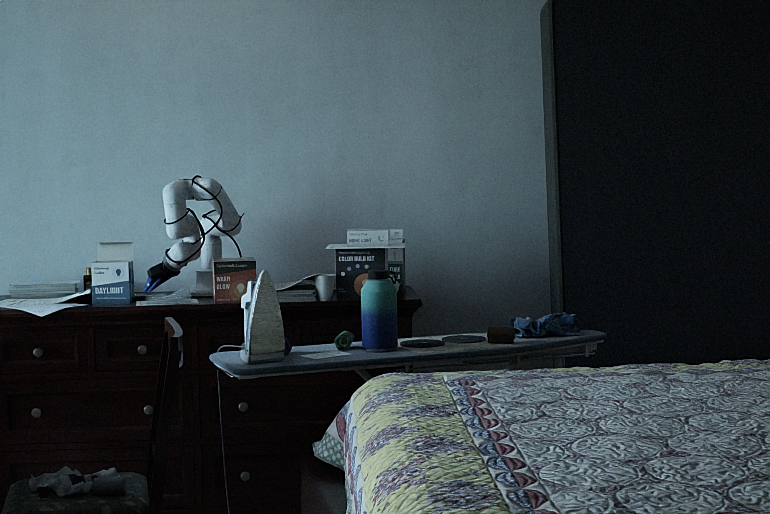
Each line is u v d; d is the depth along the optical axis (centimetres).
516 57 503.6
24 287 481.6
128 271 458.7
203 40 495.4
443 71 502.2
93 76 493.8
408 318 461.7
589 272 475.2
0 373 454.6
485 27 501.9
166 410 350.3
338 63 499.4
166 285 501.9
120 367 457.2
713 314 476.7
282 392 462.4
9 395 456.2
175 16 494.0
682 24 484.7
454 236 507.7
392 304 409.9
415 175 504.8
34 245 497.5
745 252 479.3
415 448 261.8
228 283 455.6
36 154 494.8
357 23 498.6
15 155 494.3
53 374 455.6
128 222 499.1
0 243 496.6
